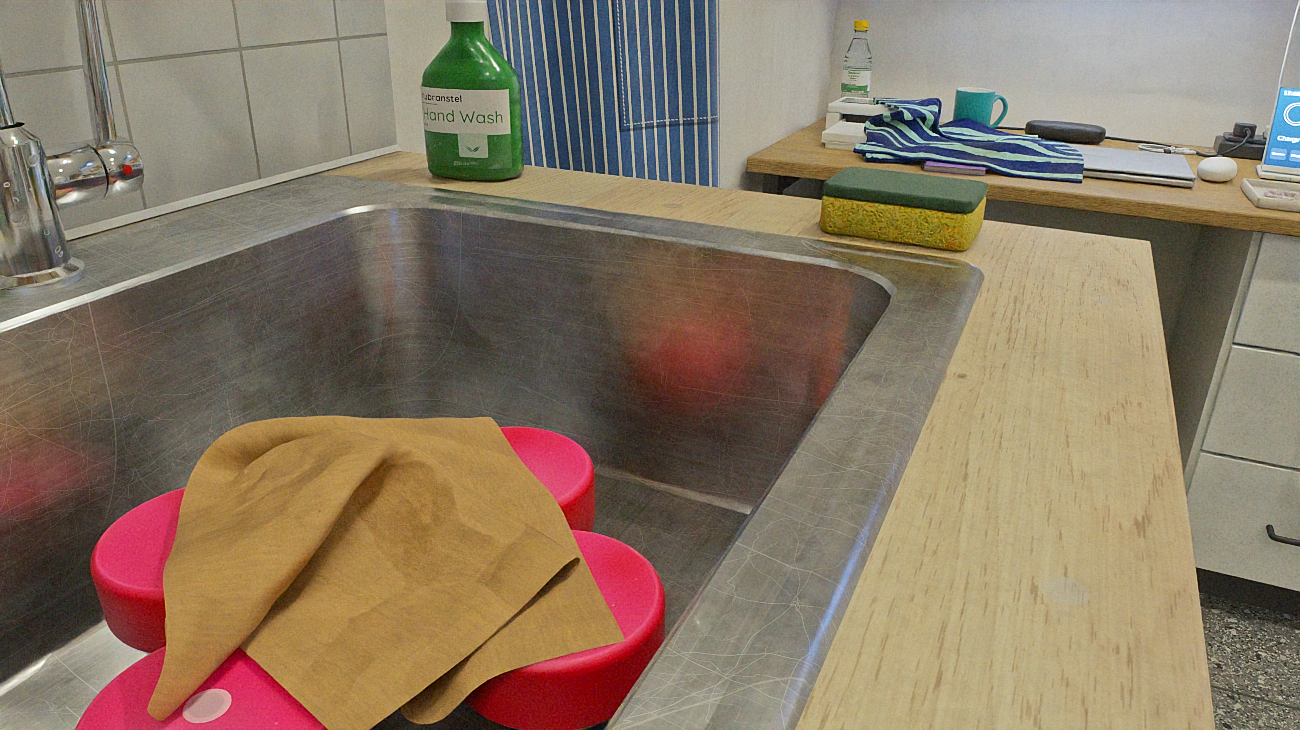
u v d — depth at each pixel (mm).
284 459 435
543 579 390
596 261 586
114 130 496
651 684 214
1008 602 246
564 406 633
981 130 1840
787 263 531
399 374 668
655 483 617
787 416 561
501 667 357
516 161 705
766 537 270
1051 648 230
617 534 566
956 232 541
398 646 361
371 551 423
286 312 576
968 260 532
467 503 429
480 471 471
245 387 554
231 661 357
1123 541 273
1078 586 253
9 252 448
